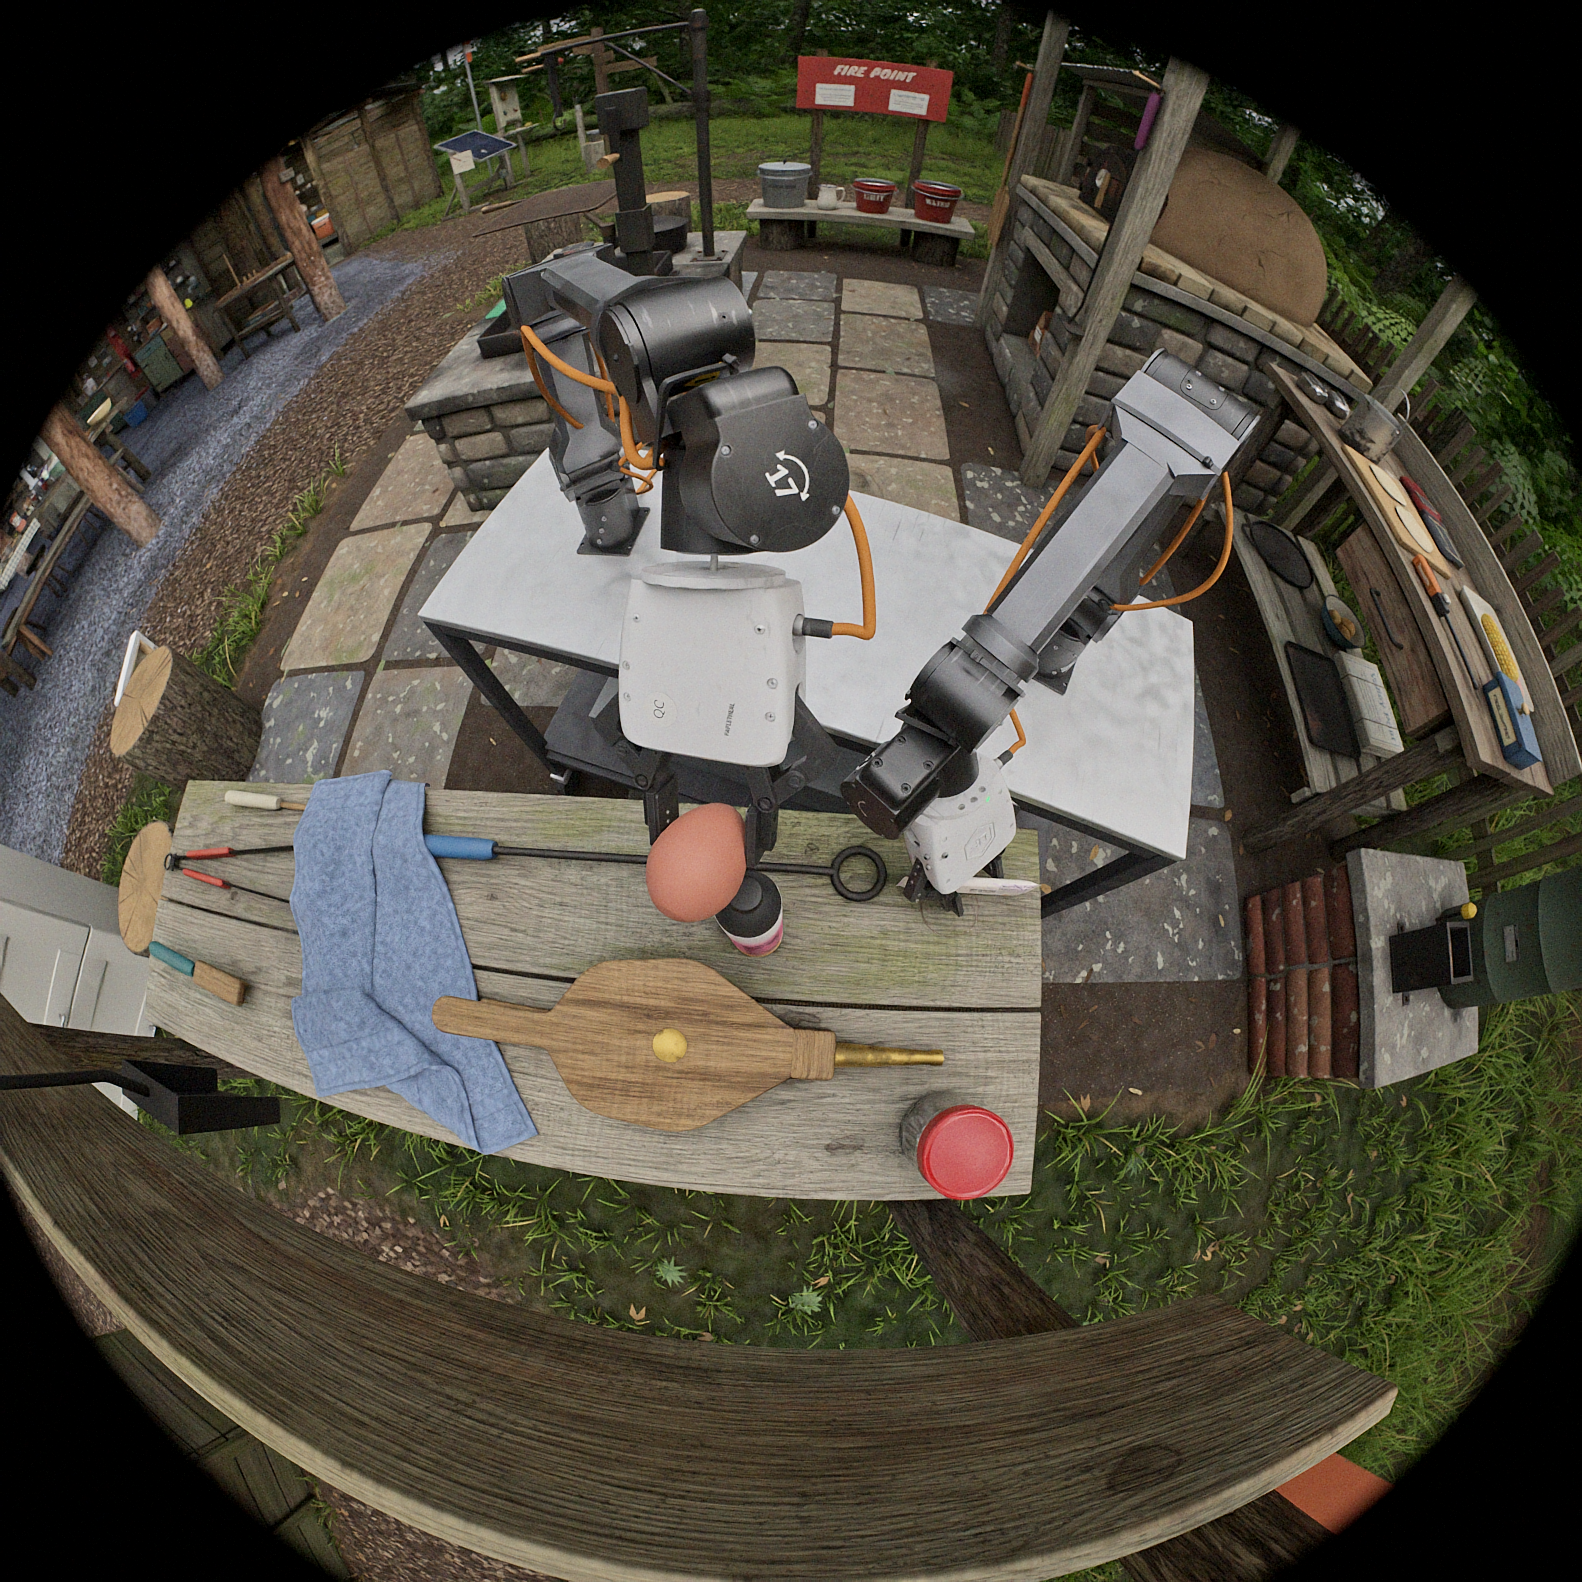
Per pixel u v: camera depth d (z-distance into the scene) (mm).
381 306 2330
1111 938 1264
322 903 557
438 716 1359
